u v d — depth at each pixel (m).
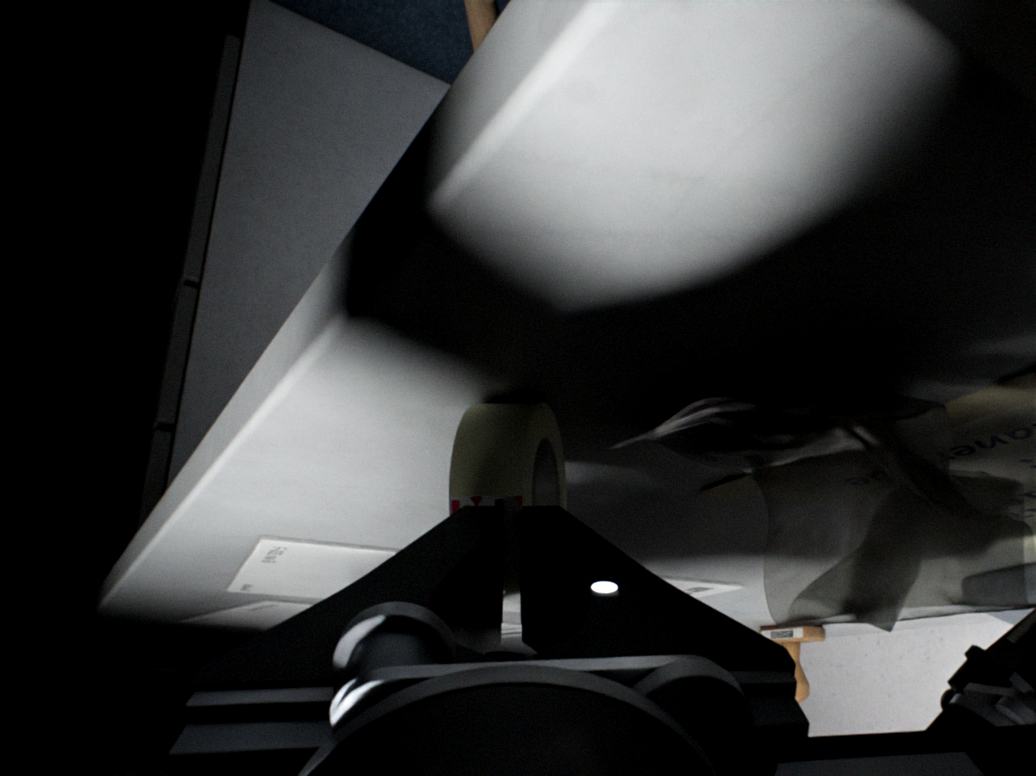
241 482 0.327
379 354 0.211
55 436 2.236
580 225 0.155
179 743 0.108
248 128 0.943
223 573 0.536
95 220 1.434
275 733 0.111
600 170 0.140
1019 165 0.138
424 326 0.196
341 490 0.338
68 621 2.167
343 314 0.192
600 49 0.114
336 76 1.023
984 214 0.152
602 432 0.268
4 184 1.339
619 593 0.154
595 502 0.355
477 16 0.787
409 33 1.040
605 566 0.165
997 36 0.125
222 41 1.053
